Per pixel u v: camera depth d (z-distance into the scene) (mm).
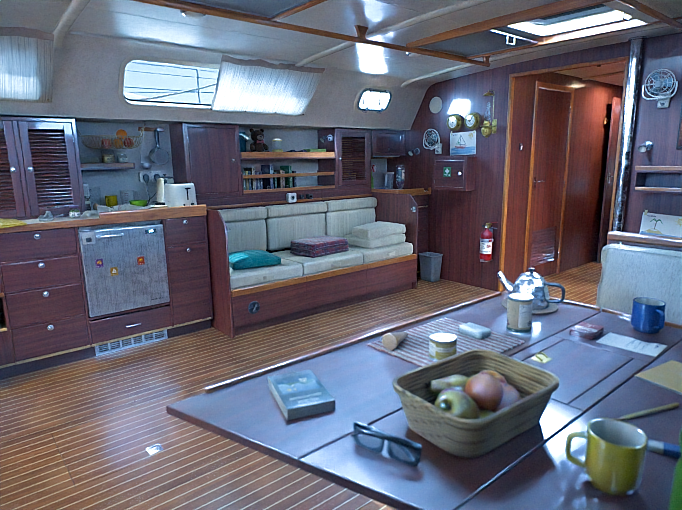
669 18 2515
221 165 3843
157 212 3203
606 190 5441
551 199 4866
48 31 2666
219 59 3374
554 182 4853
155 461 2044
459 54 3616
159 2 2127
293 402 1018
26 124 2871
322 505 1773
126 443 2177
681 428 948
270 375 1204
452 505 746
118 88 3128
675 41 3206
